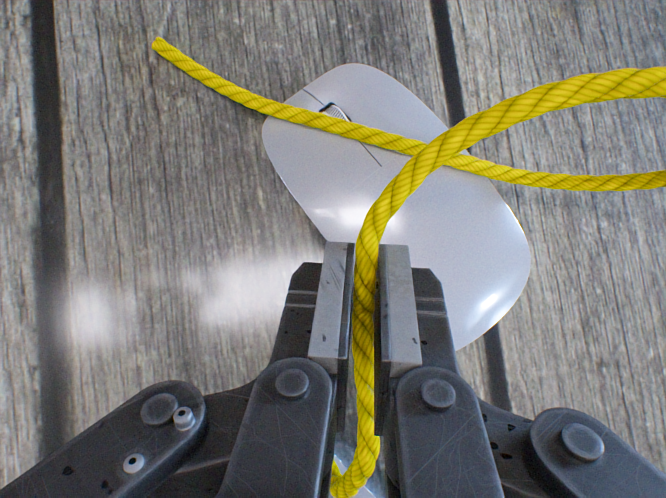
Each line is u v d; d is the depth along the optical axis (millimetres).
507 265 152
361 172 143
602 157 174
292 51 169
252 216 160
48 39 162
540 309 165
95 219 156
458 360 160
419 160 88
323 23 171
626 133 176
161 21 166
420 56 173
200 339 154
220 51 167
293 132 150
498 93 174
